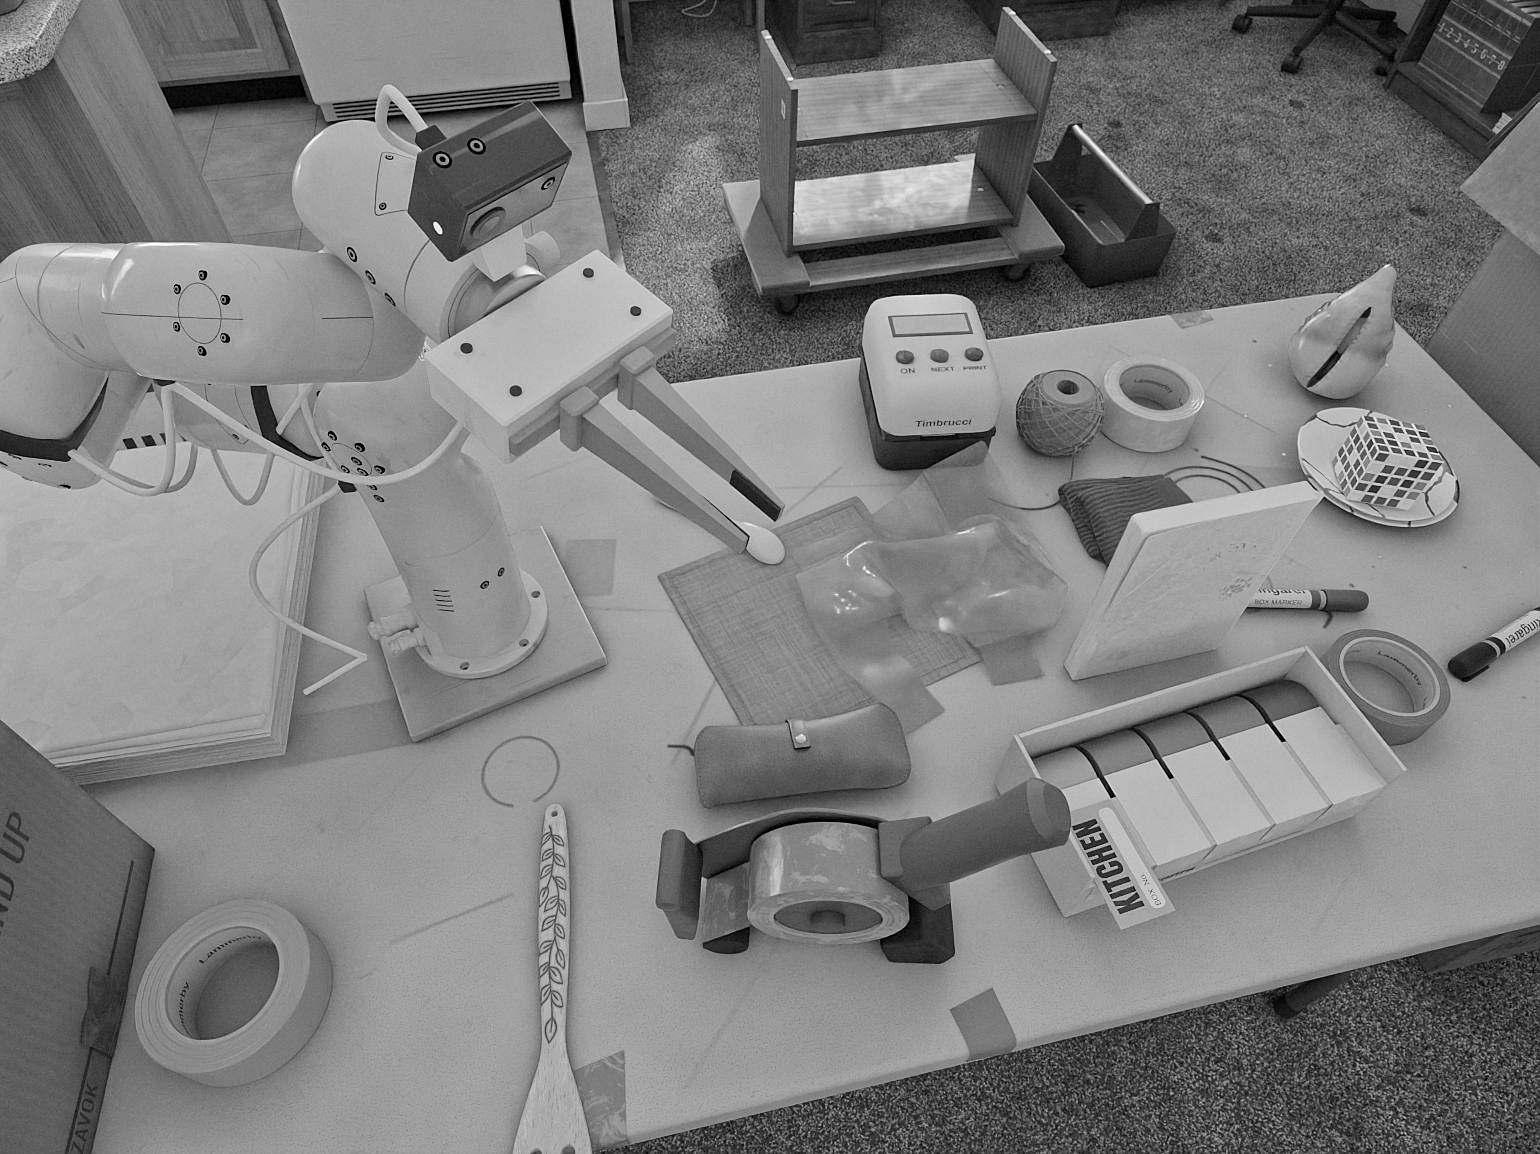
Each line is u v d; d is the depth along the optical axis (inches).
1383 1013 55.49
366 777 32.49
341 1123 26.20
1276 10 130.25
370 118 118.07
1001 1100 52.60
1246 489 40.83
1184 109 120.54
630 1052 27.32
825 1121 52.00
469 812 31.73
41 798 25.62
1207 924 29.60
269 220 104.38
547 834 30.66
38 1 54.38
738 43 131.33
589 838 31.20
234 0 108.84
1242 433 42.92
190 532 37.32
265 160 111.96
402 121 117.66
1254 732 30.93
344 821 31.52
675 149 114.20
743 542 18.70
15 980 23.70
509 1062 27.14
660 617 36.60
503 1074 26.96
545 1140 25.72
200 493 38.57
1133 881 27.85
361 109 116.07
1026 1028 27.78
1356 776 30.00
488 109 119.58
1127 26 135.07
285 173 110.24
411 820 31.55
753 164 112.12
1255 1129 52.02
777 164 88.01
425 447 26.29
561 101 120.92
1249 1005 55.67
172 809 31.75
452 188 16.72
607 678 34.93
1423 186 109.77
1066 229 98.64
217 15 109.45
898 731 32.63
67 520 37.66
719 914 28.22
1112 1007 28.13
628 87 123.40
